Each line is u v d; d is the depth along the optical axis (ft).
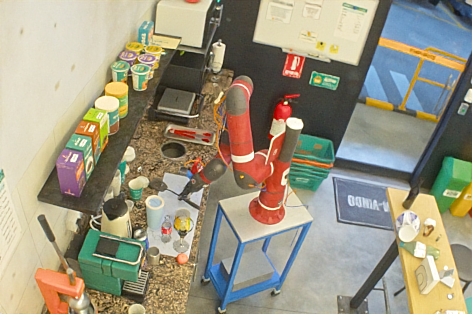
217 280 8.517
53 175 4.607
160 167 7.675
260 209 7.157
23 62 3.425
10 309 3.784
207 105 9.541
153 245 6.265
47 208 4.693
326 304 9.239
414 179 13.058
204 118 9.123
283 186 6.828
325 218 11.487
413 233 6.209
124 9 6.257
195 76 9.103
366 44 10.176
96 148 4.797
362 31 9.913
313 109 11.646
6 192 3.520
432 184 12.984
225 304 8.250
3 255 3.562
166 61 7.175
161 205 6.215
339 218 11.533
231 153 6.182
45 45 3.812
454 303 5.603
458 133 11.556
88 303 4.307
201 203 7.160
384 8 9.466
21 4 3.090
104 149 5.129
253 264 8.610
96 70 5.639
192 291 8.976
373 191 12.708
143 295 5.429
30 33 3.417
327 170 11.536
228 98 5.812
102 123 4.866
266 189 6.917
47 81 4.073
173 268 6.018
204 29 8.253
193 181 6.612
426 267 5.732
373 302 9.433
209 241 10.193
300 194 12.089
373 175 13.388
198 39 8.411
